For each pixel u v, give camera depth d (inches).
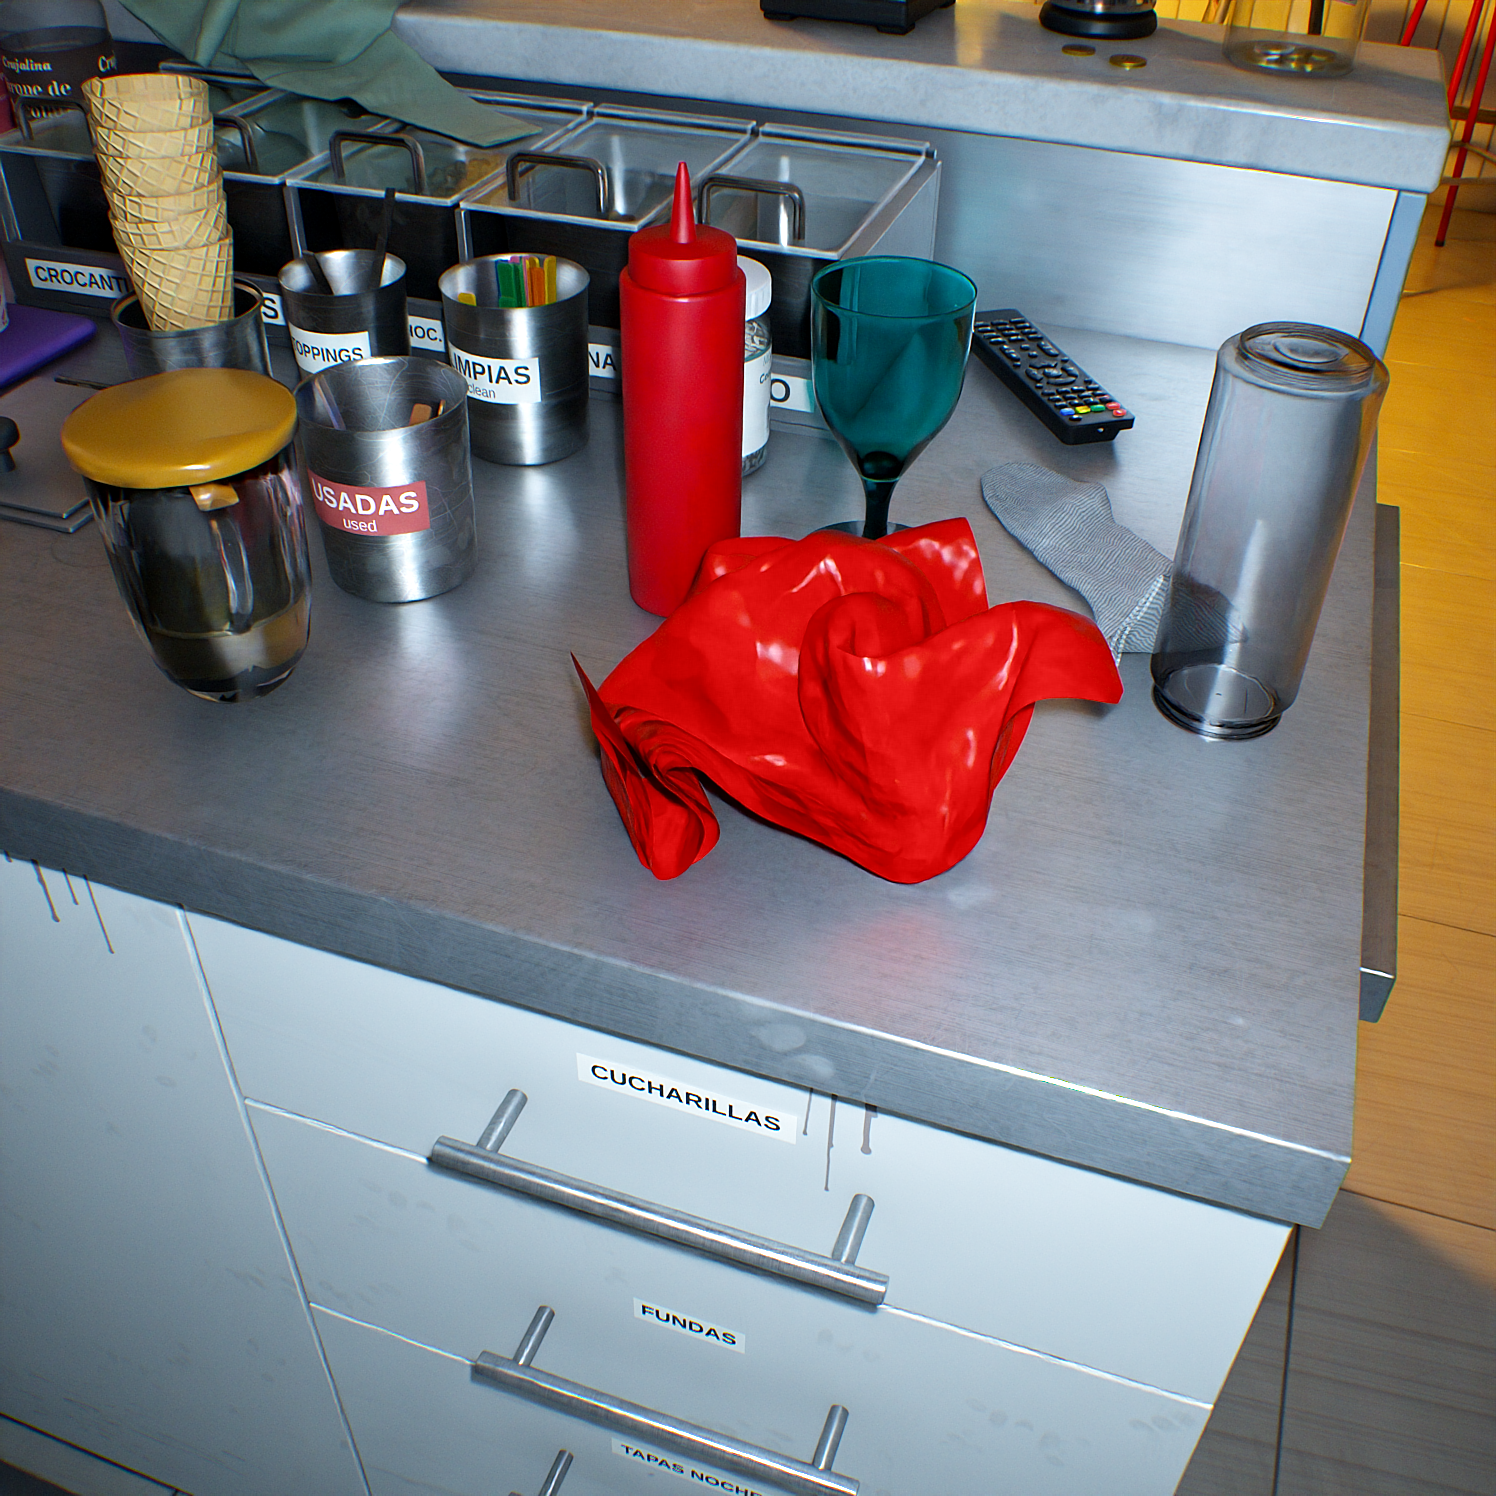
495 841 23.37
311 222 37.24
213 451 22.52
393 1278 31.87
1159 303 38.78
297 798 24.07
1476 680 89.07
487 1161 24.67
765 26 39.90
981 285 40.09
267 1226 32.44
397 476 26.84
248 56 42.08
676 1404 30.99
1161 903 22.57
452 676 26.79
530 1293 30.20
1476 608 95.40
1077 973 21.41
